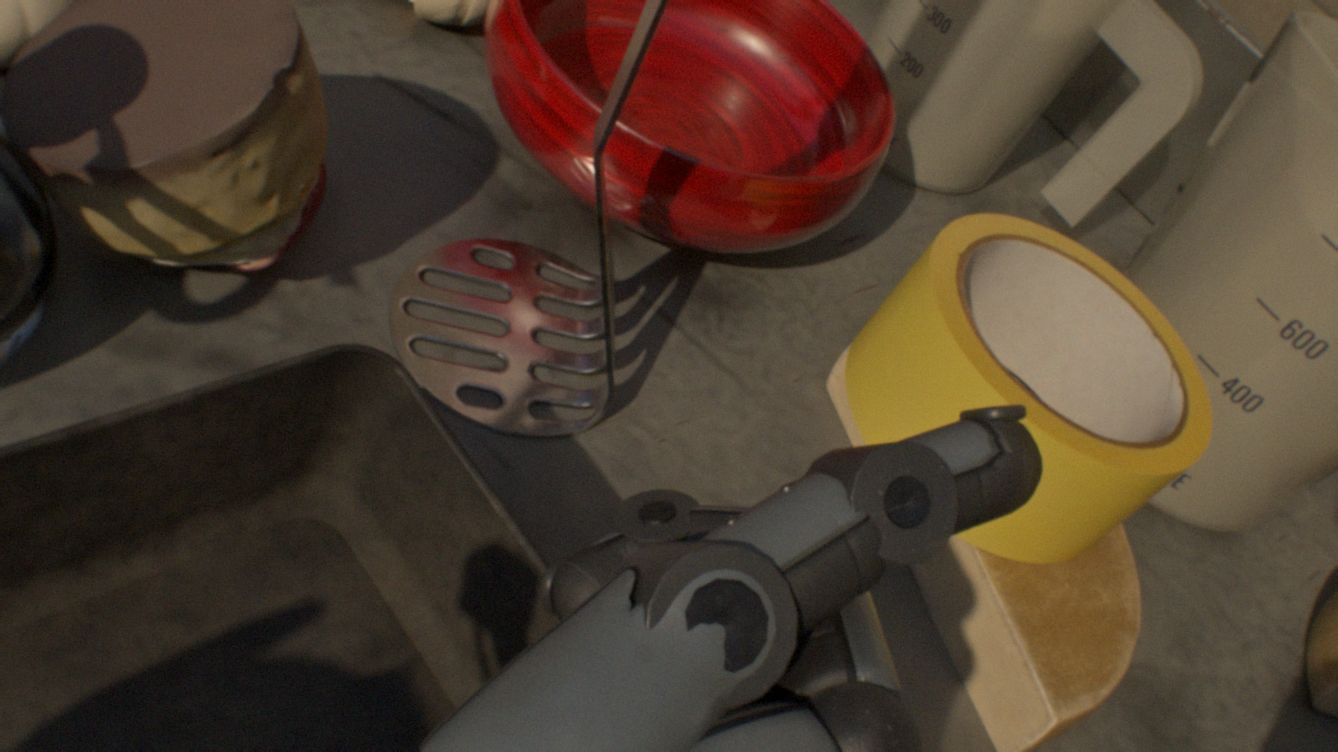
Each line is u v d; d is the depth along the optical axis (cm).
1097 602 37.0
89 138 30.1
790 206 39.8
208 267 35.8
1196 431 36.1
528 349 38.1
